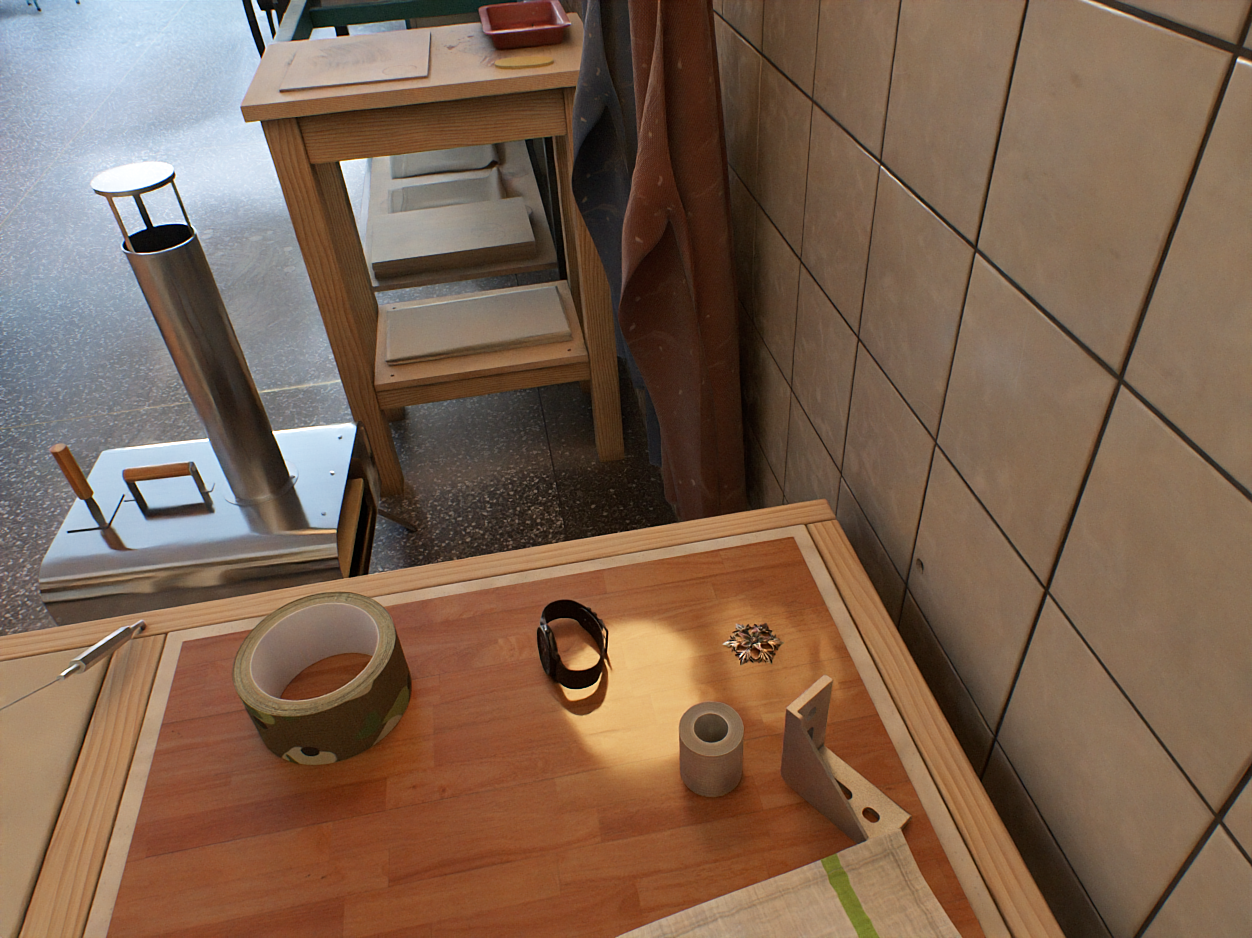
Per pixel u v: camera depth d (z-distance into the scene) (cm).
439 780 62.7
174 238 138.9
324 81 156.8
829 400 87.5
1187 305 39.8
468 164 291.2
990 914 54.0
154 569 150.0
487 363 194.2
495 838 59.2
